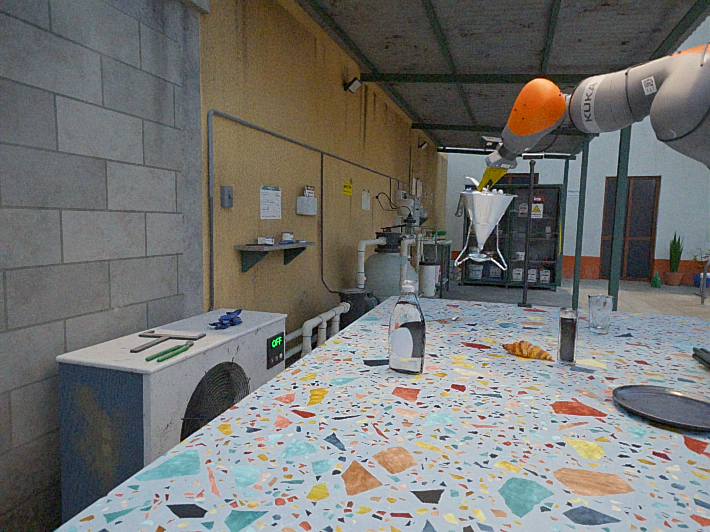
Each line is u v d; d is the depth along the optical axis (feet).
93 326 6.053
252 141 9.398
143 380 4.937
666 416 3.039
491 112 19.781
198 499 2.081
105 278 6.187
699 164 30.771
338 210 14.158
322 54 12.471
